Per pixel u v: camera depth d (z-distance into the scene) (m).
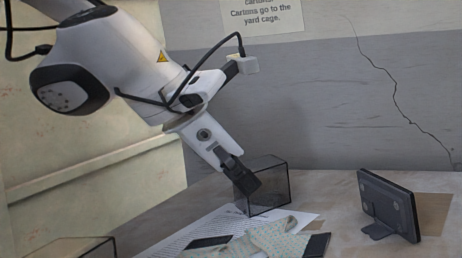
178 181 2.181
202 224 0.753
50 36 1.683
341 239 0.648
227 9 0.981
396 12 0.874
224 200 0.844
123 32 0.617
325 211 0.745
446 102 0.873
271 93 0.984
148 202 2.027
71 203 1.731
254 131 1.012
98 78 0.631
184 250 0.670
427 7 0.855
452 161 0.888
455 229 0.645
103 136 1.844
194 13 1.008
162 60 0.656
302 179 0.905
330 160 0.968
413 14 0.865
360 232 0.662
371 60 0.905
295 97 0.969
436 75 0.871
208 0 0.992
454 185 0.800
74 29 0.596
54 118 1.683
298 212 0.752
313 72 0.947
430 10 0.854
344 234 0.661
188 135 0.676
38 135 1.635
